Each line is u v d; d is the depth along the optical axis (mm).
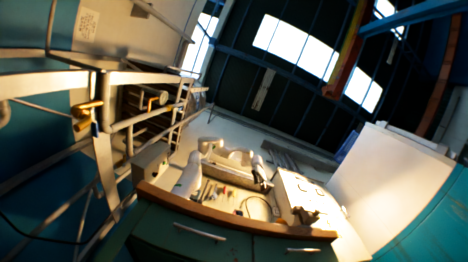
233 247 370
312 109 4556
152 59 1526
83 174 692
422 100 3537
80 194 449
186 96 1171
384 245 717
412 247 487
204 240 359
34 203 305
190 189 600
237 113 4713
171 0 1228
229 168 1476
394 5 2622
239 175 1336
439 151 544
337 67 2618
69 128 710
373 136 1314
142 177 647
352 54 2308
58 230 325
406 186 762
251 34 3733
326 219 1037
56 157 587
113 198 515
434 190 508
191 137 1986
